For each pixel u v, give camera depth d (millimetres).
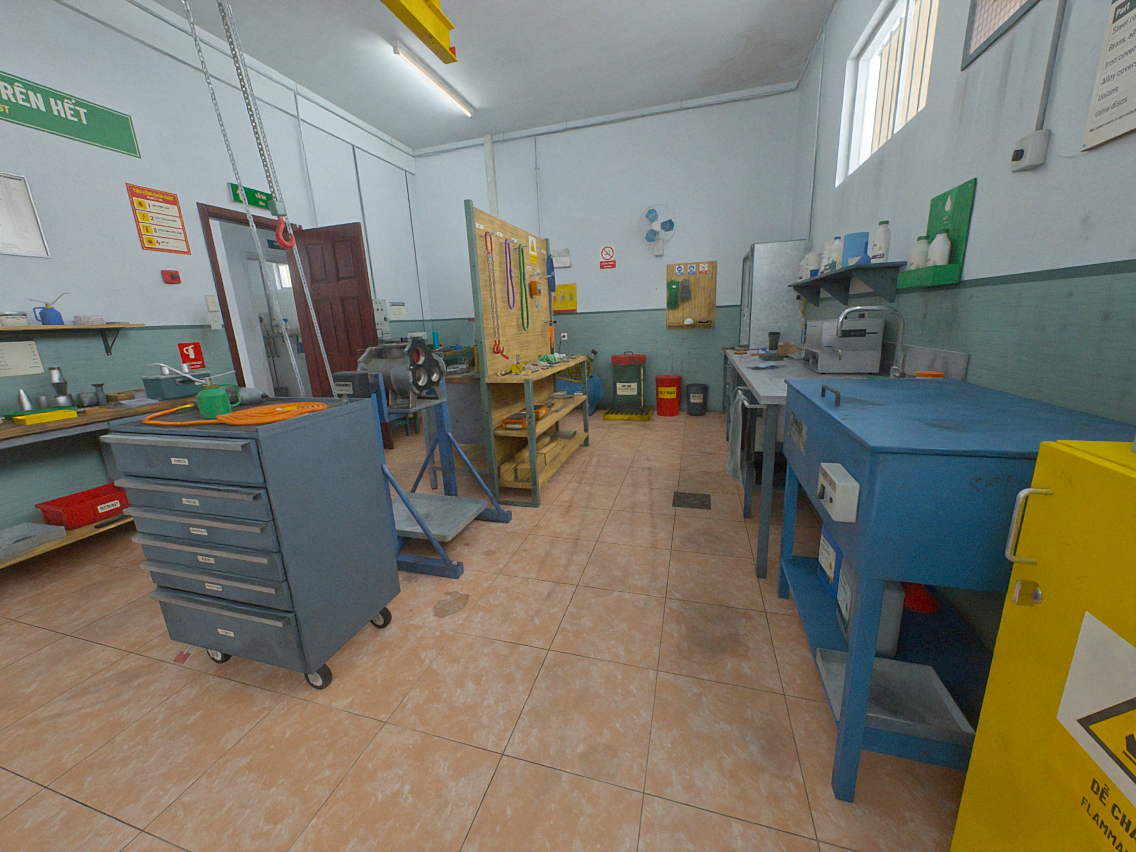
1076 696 550
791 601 1776
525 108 4574
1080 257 1081
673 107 4601
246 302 4857
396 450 4184
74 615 1888
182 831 1048
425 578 2050
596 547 2260
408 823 1044
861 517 884
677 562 2091
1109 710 507
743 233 4693
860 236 2270
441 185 5534
